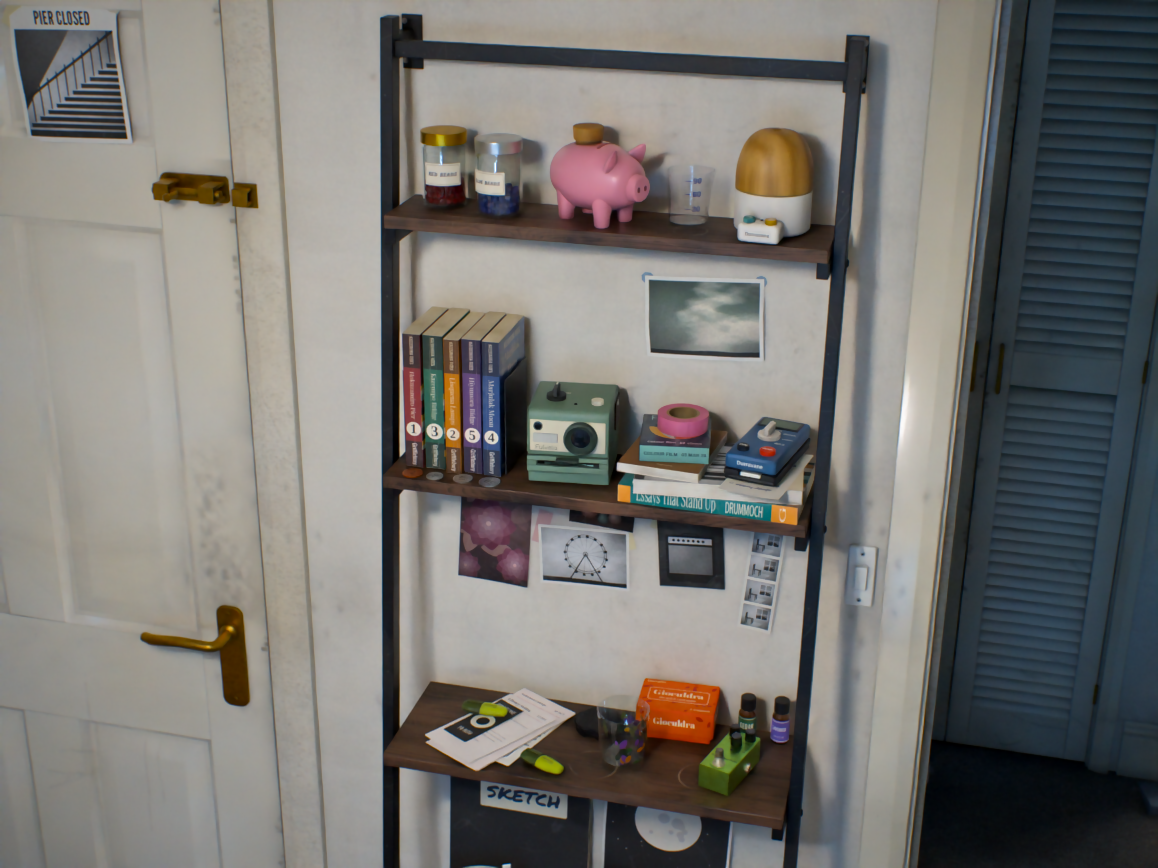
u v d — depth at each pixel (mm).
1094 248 3283
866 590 2007
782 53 1794
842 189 1743
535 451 1897
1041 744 3734
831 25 1769
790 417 1954
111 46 2002
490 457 1925
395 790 2116
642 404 1998
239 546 2240
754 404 1960
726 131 1843
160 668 2359
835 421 1941
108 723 2427
